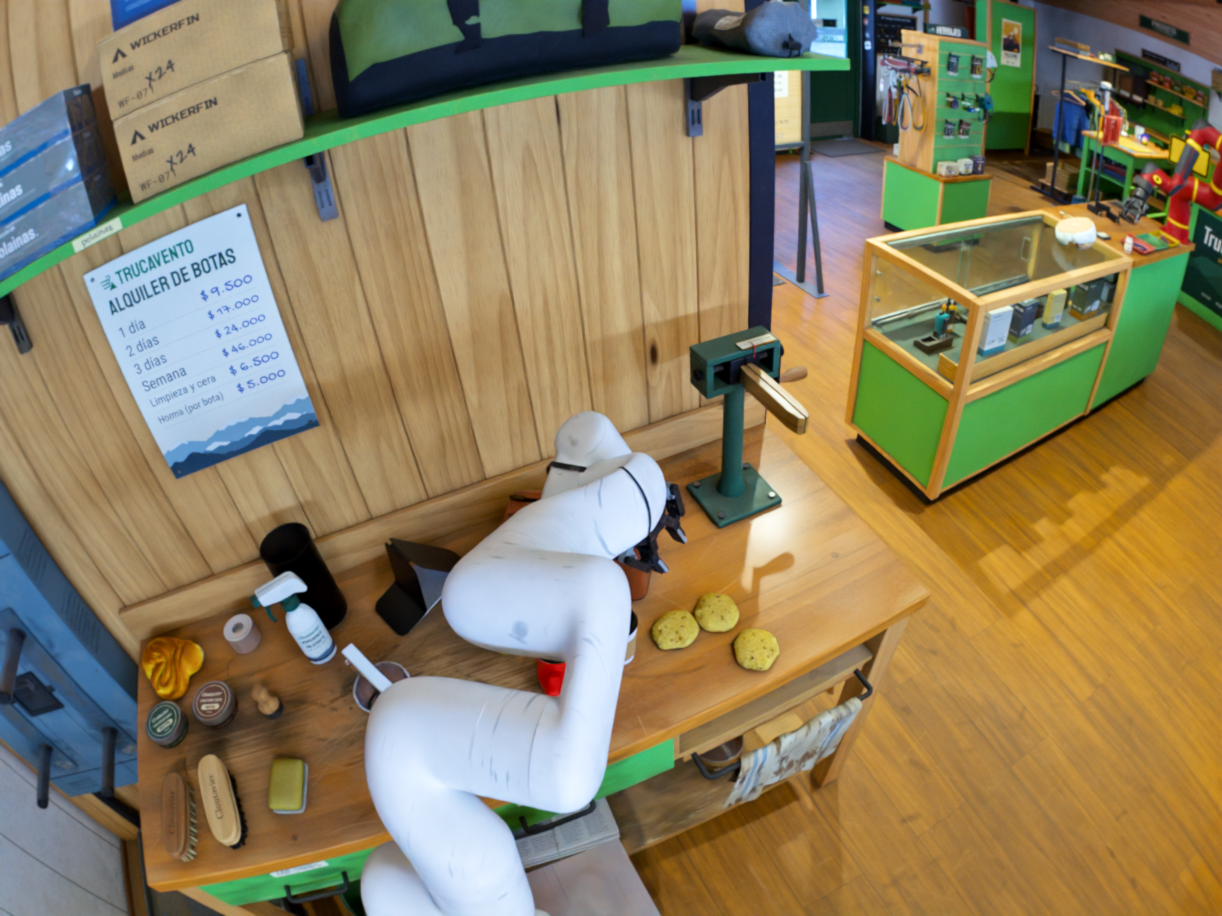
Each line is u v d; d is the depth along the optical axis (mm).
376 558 1313
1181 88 4940
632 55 764
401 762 430
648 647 1119
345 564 1288
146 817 846
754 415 1527
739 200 1206
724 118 1091
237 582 1195
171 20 479
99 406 894
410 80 655
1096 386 2612
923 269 2065
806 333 3543
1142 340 2665
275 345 994
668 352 1349
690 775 1611
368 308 1041
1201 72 4574
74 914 1019
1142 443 2648
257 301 939
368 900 475
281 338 992
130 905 1328
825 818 1631
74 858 1193
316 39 751
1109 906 1182
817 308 3752
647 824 1514
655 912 791
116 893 1304
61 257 543
